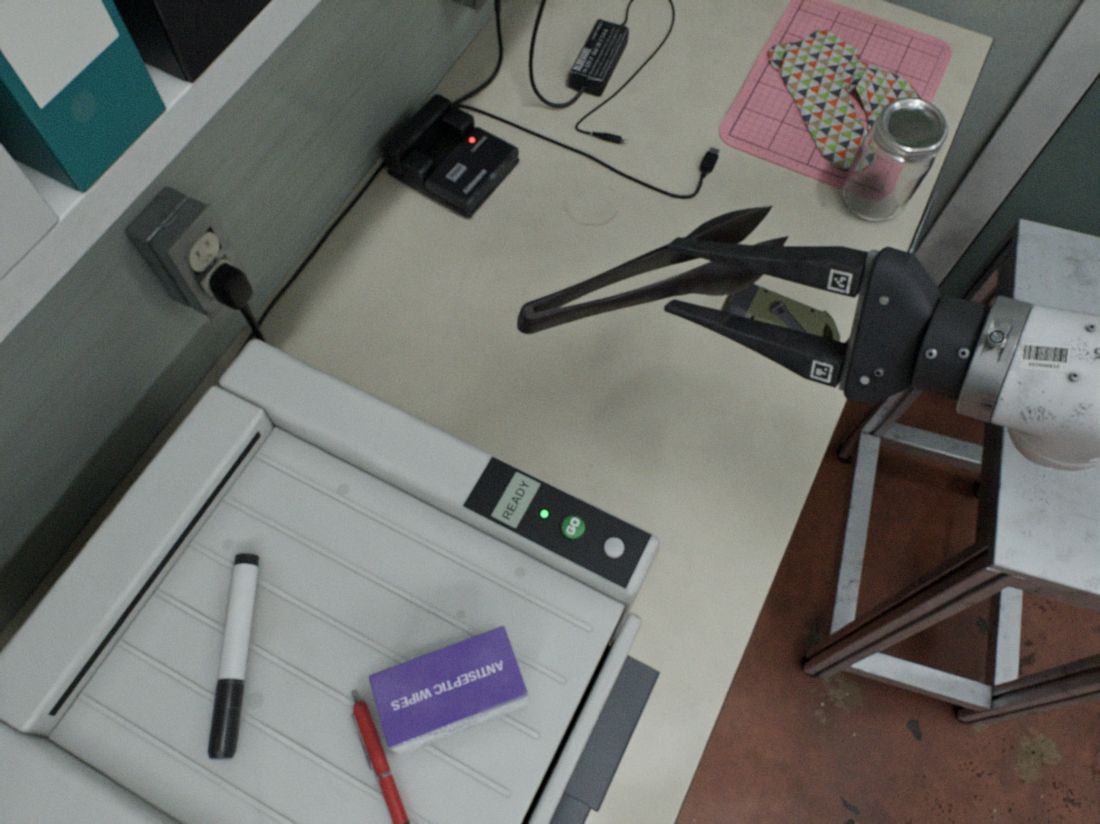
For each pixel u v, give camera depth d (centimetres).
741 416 87.1
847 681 148.5
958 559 95.4
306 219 92.9
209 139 73.6
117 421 78.6
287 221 89.8
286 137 83.3
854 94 106.7
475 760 56.4
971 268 149.4
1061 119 119.9
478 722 55.9
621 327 91.5
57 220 28.4
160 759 56.1
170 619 60.1
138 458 84.0
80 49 26.4
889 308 54.1
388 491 64.6
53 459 73.1
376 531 63.2
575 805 65.0
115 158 29.5
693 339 91.0
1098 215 129.4
